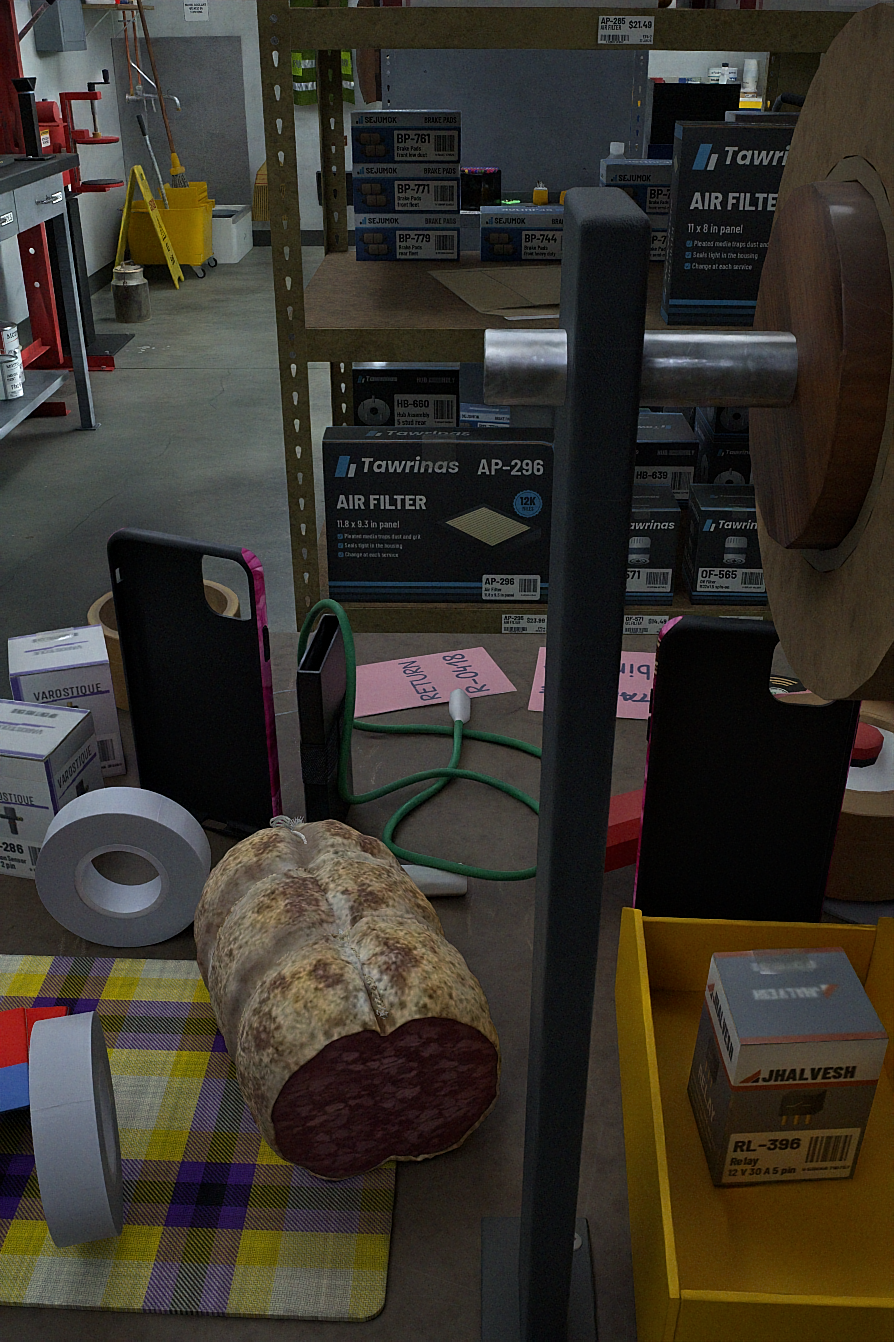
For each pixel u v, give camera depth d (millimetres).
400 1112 408
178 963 511
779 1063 382
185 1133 432
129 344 5279
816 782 489
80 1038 377
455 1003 398
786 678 723
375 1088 398
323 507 3502
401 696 716
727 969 407
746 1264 384
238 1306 373
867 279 191
